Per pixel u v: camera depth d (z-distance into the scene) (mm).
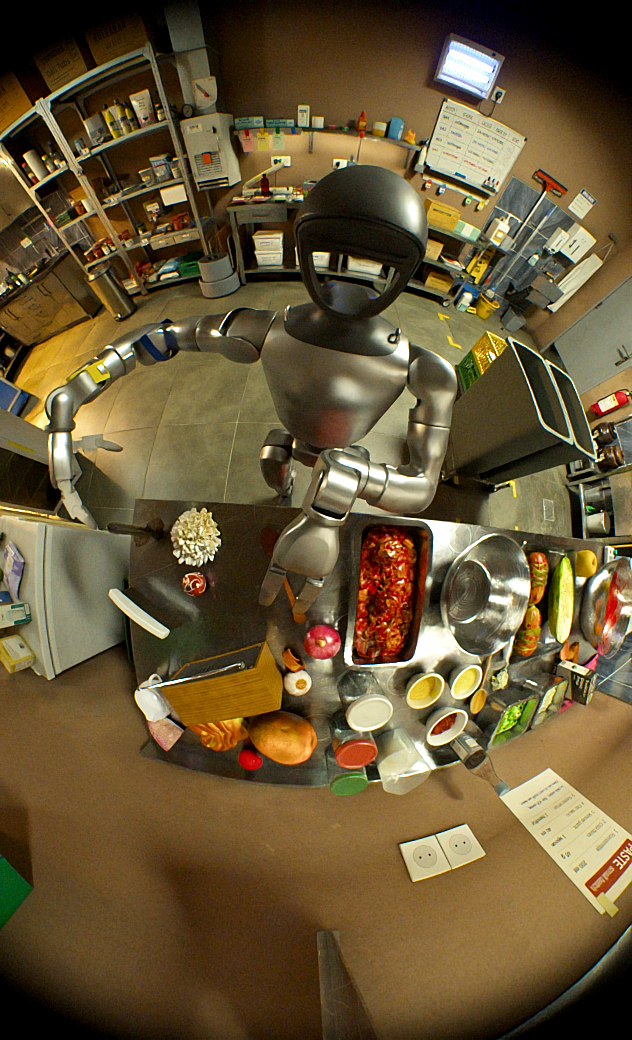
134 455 1342
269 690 323
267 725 355
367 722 317
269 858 163
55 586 517
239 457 1364
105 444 280
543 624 469
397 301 1576
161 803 234
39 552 453
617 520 892
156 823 181
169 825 187
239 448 1369
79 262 761
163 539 456
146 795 239
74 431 1340
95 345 1430
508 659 419
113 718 446
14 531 439
